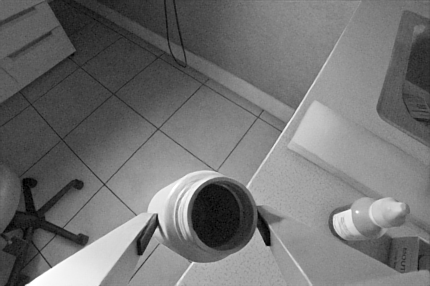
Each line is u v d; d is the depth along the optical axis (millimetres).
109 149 1234
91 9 1963
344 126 304
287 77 1145
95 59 1613
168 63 1616
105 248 73
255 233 243
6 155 1163
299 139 289
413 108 567
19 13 1168
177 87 1500
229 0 1019
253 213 103
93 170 1160
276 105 1334
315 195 270
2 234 653
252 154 1269
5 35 1165
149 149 1251
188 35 1395
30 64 1363
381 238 242
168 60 1633
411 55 576
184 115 1385
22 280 832
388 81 381
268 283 215
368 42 447
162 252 970
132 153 1231
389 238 242
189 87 1505
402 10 542
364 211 210
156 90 1479
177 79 1538
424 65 570
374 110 348
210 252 87
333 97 357
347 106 349
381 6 542
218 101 1455
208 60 1455
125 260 72
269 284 215
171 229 99
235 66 1335
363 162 274
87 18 1897
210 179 101
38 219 910
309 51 956
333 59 407
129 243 78
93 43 1711
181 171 1194
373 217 179
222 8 1079
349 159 276
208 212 171
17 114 1317
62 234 899
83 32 1786
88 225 1005
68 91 1440
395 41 456
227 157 1252
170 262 949
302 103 347
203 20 1219
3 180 659
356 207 212
